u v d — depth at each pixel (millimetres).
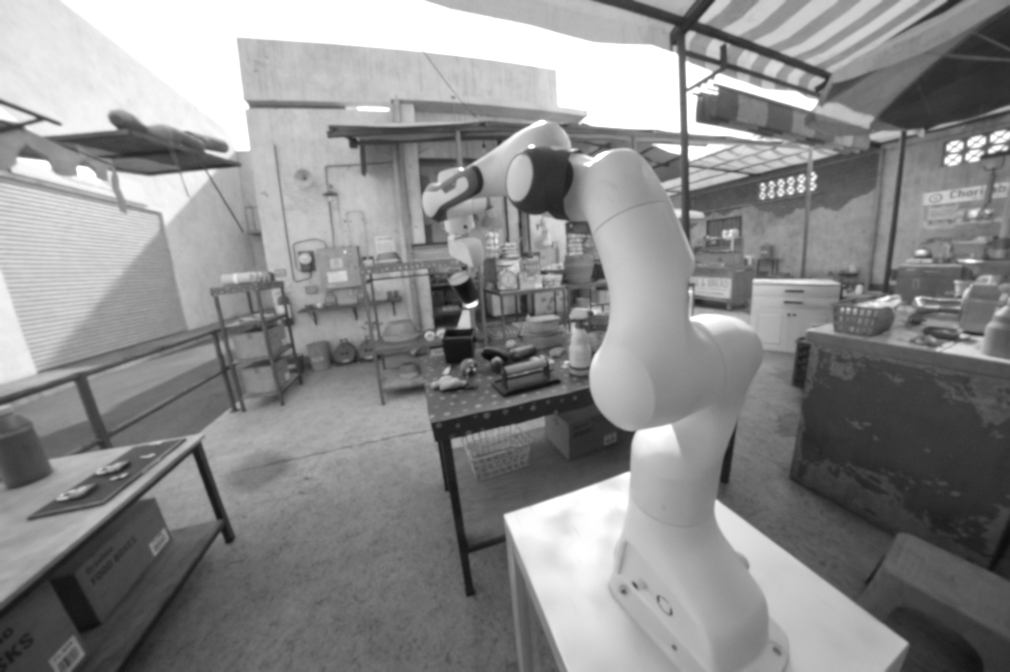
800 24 1480
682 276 314
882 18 1473
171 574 940
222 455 1896
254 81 3152
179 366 4220
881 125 1815
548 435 1549
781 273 6118
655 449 352
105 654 704
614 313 348
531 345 1341
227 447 1993
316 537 1254
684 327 291
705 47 1641
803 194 5717
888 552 751
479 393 997
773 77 1823
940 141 3910
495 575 1064
